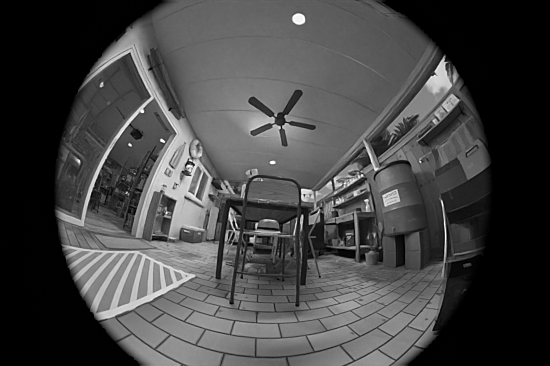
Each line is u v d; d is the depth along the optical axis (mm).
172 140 1641
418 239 598
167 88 984
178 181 2009
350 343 156
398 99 930
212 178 3703
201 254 1414
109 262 227
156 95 932
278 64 1059
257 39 733
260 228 852
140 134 1879
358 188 2244
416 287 286
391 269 763
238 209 1399
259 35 683
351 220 1940
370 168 1932
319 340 214
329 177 3531
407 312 158
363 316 286
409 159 1065
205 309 352
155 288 327
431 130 556
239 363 110
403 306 212
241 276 880
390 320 178
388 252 930
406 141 1069
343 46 659
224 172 4065
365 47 555
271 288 741
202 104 1616
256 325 317
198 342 149
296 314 412
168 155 1606
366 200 1867
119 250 432
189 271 740
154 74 694
